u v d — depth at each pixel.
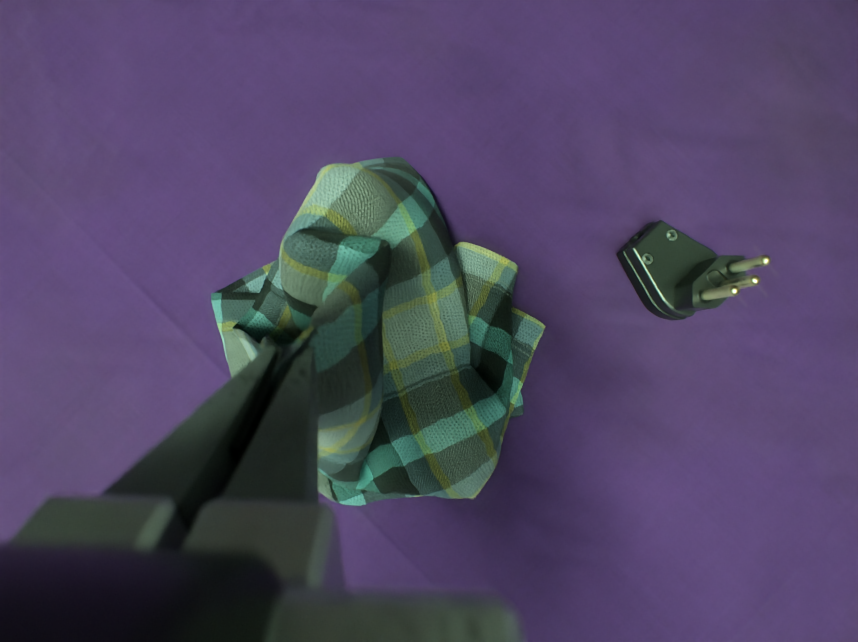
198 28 0.260
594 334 0.251
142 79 0.259
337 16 0.260
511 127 0.256
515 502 0.247
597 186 0.254
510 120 0.256
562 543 0.246
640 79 0.257
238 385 0.084
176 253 0.254
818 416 0.248
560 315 0.251
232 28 0.260
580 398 0.249
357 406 0.142
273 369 0.088
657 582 0.245
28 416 0.250
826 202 0.253
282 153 0.256
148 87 0.258
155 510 0.053
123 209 0.255
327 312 0.112
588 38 0.258
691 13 0.259
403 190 0.192
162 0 0.261
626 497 0.247
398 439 0.223
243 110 0.257
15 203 0.256
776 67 0.257
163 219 0.255
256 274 0.251
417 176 0.231
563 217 0.254
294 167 0.256
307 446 0.069
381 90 0.258
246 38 0.259
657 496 0.247
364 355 0.136
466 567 0.246
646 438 0.248
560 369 0.250
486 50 0.258
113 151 0.257
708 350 0.250
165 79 0.258
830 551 0.245
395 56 0.258
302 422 0.074
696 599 0.244
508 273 0.231
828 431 0.248
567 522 0.246
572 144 0.256
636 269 0.240
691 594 0.244
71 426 0.250
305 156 0.256
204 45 0.259
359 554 0.246
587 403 0.249
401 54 0.258
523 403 0.249
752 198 0.254
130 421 0.250
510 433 0.249
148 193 0.256
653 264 0.234
